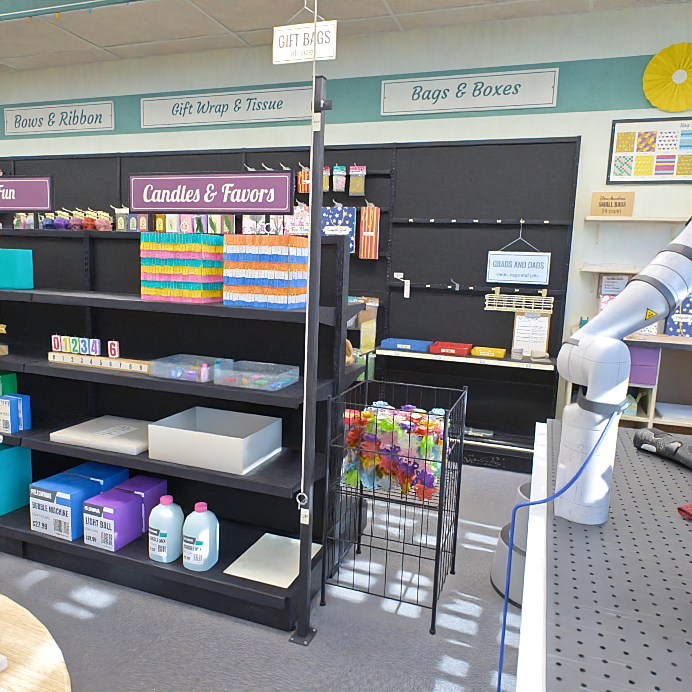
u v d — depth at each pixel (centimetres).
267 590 191.7
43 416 256.8
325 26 325.6
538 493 113.6
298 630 190.2
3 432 231.9
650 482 121.3
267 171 217.8
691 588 80.5
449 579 230.3
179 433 202.7
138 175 238.0
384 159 403.7
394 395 423.0
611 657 65.3
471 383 402.3
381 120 408.9
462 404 224.5
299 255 198.1
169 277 208.8
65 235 253.4
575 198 363.6
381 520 281.2
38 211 258.9
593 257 372.7
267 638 189.9
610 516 103.4
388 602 212.9
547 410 386.9
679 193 351.7
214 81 450.2
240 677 171.6
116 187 485.2
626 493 114.7
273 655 181.8
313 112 163.3
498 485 333.0
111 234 244.7
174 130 468.1
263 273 195.2
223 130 452.9
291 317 187.2
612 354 95.0
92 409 259.2
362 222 404.8
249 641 188.0
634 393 373.4
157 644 184.8
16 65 502.7
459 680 174.0
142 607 204.0
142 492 226.4
